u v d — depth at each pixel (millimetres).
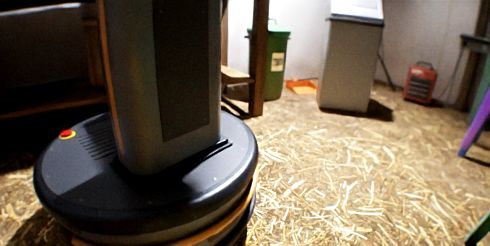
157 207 383
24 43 1141
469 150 1127
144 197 402
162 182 442
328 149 1117
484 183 836
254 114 1439
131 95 362
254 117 1445
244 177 492
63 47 1279
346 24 1364
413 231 637
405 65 2334
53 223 603
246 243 621
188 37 404
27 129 1161
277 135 1235
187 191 426
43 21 1158
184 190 428
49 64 1272
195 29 410
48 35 1205
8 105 847
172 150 455
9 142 1009
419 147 1154
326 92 1569
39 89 1081
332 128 1342
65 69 1334
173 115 431
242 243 620
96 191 402
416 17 2090
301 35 2180
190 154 499
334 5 1369
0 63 1094
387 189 836
